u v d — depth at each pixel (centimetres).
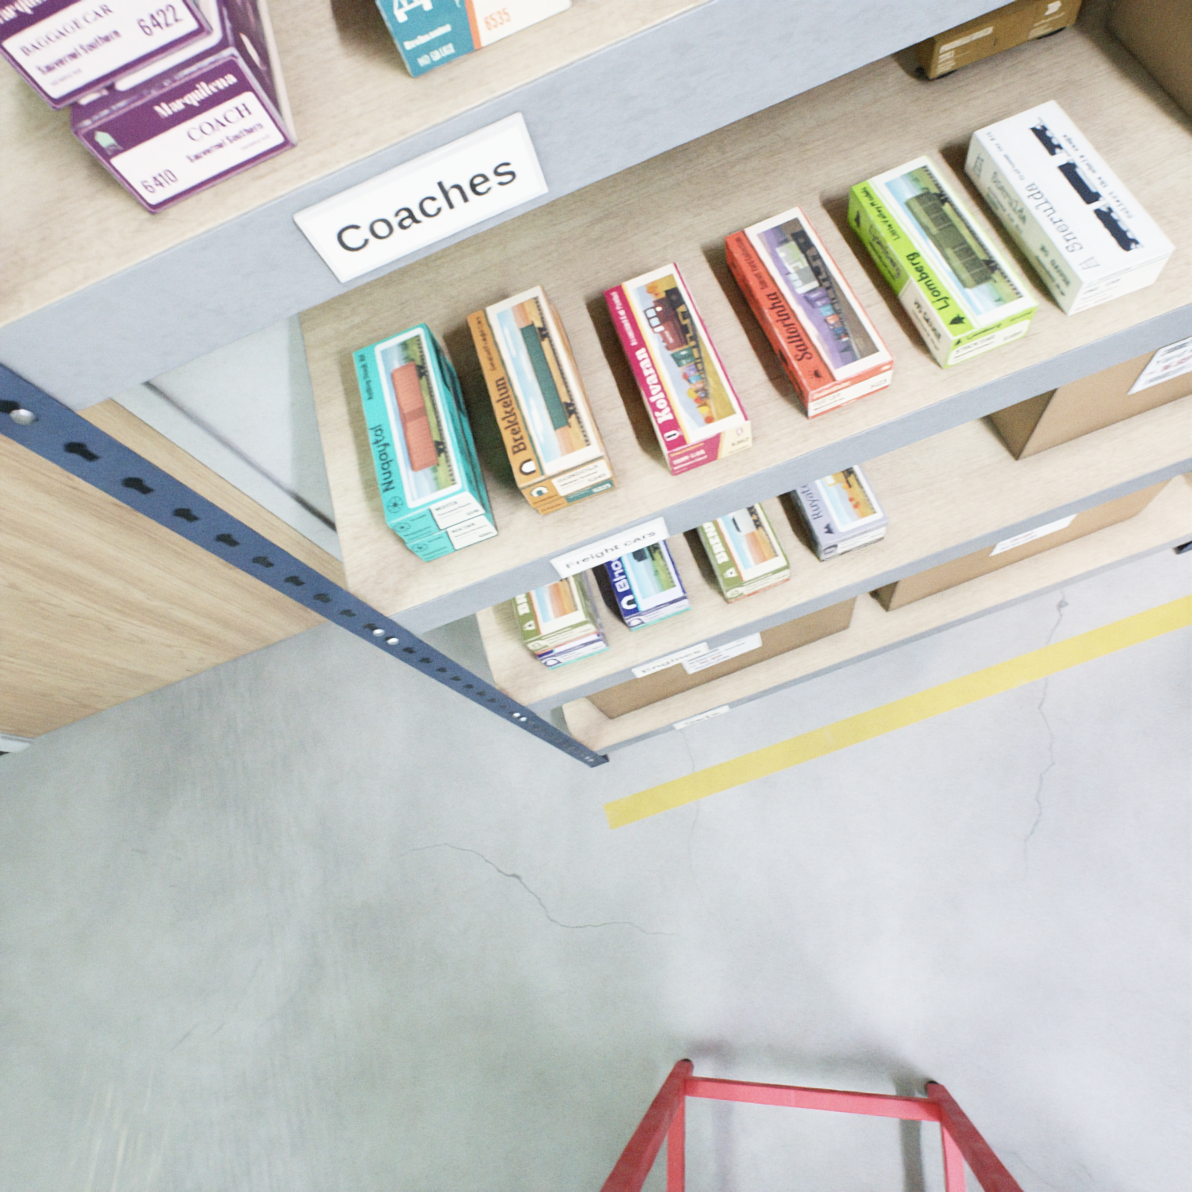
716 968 132.9
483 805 152.3
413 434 63.2
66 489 112.7
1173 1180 109.6
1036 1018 120.1
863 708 142.1
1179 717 129.7
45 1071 154.1
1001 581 132.4
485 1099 134.1
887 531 98.8
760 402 66.0
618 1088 130.0
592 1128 128.9
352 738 163.7
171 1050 149.7
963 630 142.7
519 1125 131.5
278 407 110.7
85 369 35.3
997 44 70.9
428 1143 133.8
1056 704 134.8
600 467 60.1
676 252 73.6
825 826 136.7
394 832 154.5
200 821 165.3
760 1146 122.6
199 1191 139.6
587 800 147.9
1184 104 65.7
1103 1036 117.3
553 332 63.5
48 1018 157.9
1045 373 63.2
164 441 110.1
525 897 144.4
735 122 77.6
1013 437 96.3
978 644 141.2
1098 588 139.7
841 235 70.0
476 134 30.8
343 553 70.6
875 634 134.3
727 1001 130.8
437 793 155.3
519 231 79.3
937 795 134.2
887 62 75.8
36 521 116.7
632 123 32.6
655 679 125.9
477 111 30.2
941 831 132.2
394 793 157.4
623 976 135.9
